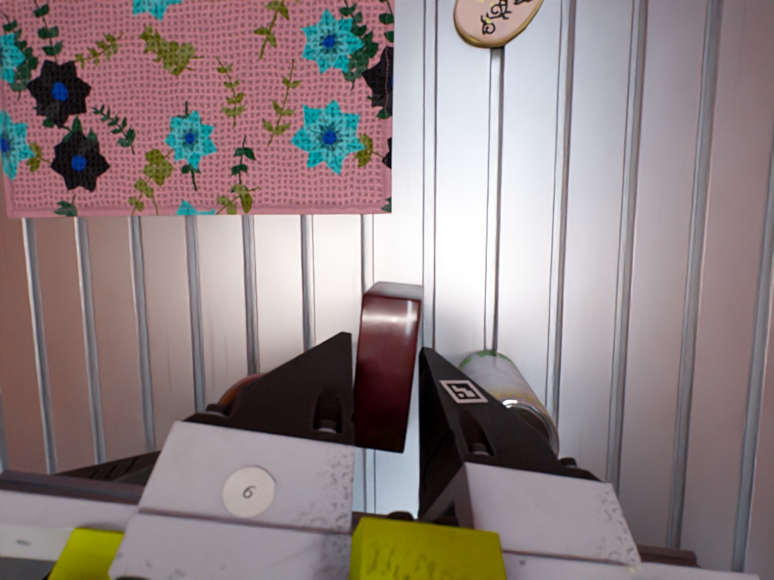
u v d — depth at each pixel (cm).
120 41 34.8
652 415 34.1
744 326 32.7
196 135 35.1
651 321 33.3
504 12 31.0
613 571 9.8
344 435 11.0
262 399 11.5
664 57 31.2
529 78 32.3
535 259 33.7
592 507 11.0
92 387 39.2
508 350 34.7
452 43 32.5
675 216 32.3
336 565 8.4
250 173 35.0
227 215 35.9
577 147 32.5
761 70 30.6
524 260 33.8
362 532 8.1
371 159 33.8
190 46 34.3
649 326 33.4
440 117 33.2
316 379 13.1
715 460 34.0
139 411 38.8
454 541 8.4
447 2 32.2
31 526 8.6
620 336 34.8
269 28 33.5
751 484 34.0
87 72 35.4
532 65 32.1
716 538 34.7
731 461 33.9
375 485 37.2
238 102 34.4
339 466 10.0
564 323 34.0
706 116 32.0
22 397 39.8
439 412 13.6
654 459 34.5
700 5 30.6
